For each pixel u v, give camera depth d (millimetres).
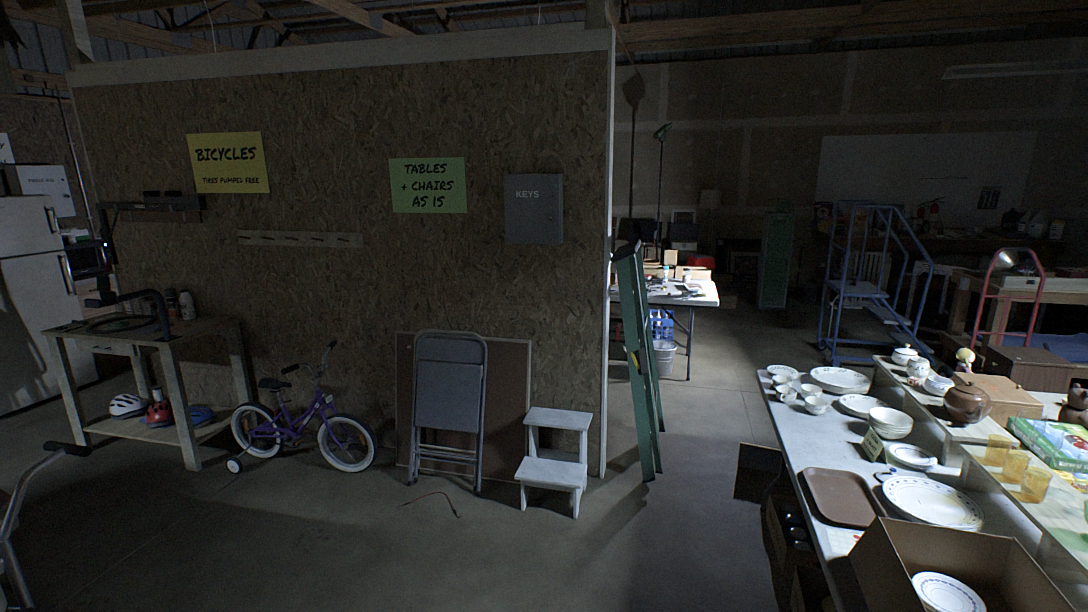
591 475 3048
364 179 2923
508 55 2521
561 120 2555
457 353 2935
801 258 7080
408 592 2245
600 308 2760
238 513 2776
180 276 3472
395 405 3146
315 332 3300
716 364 4724
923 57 6447
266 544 2544
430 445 3040
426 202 2859
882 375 2494
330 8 4557
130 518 2749
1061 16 5288
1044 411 2238
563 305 2811
